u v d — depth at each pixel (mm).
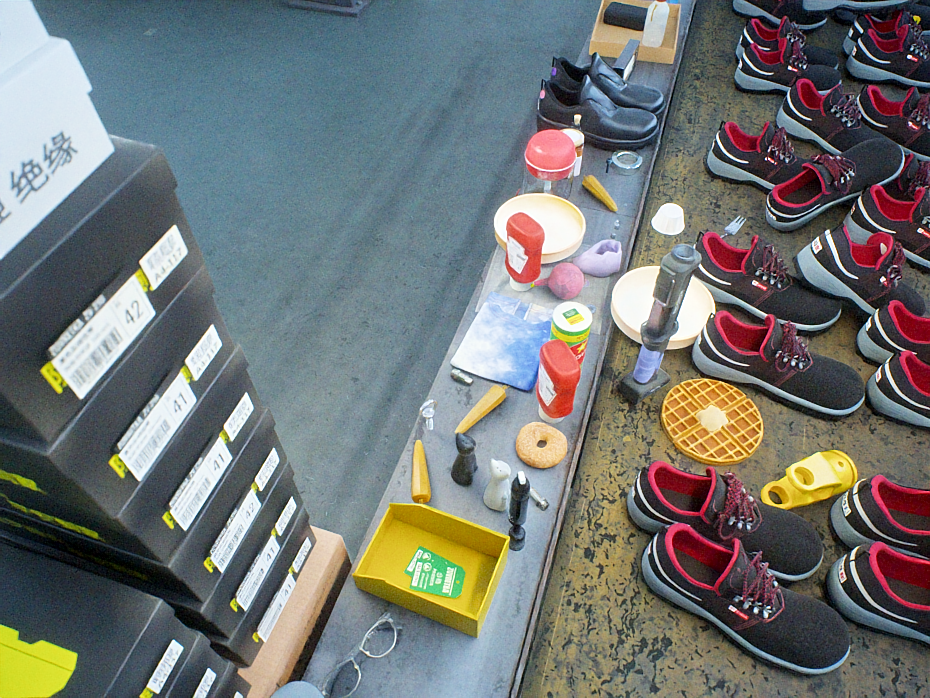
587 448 1182
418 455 1151
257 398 771
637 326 1348
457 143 3044
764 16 2135
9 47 414
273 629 984
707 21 2170
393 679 950
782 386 1209
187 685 747
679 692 936
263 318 2388
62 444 494
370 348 2297
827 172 1401
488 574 1039
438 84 3361
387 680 949
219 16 3842
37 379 461
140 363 555
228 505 766
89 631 637
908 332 1285
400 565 1049
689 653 968
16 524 772
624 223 1556
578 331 1121
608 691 937
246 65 3495
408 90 3329
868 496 986
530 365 1283
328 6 3854
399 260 2568
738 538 1003
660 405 1237
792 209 1435
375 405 2150
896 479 1139
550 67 3455
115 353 518
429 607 961
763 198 1608
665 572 957
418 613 1006
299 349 2297
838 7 1949
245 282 2501
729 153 1592
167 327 577
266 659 959
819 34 2109
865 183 1440
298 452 2044
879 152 1425
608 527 1089
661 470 1060
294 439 2073
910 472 1147
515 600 1017
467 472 1114
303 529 1001
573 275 1355
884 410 1197
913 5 2049
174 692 722
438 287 2476
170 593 778
